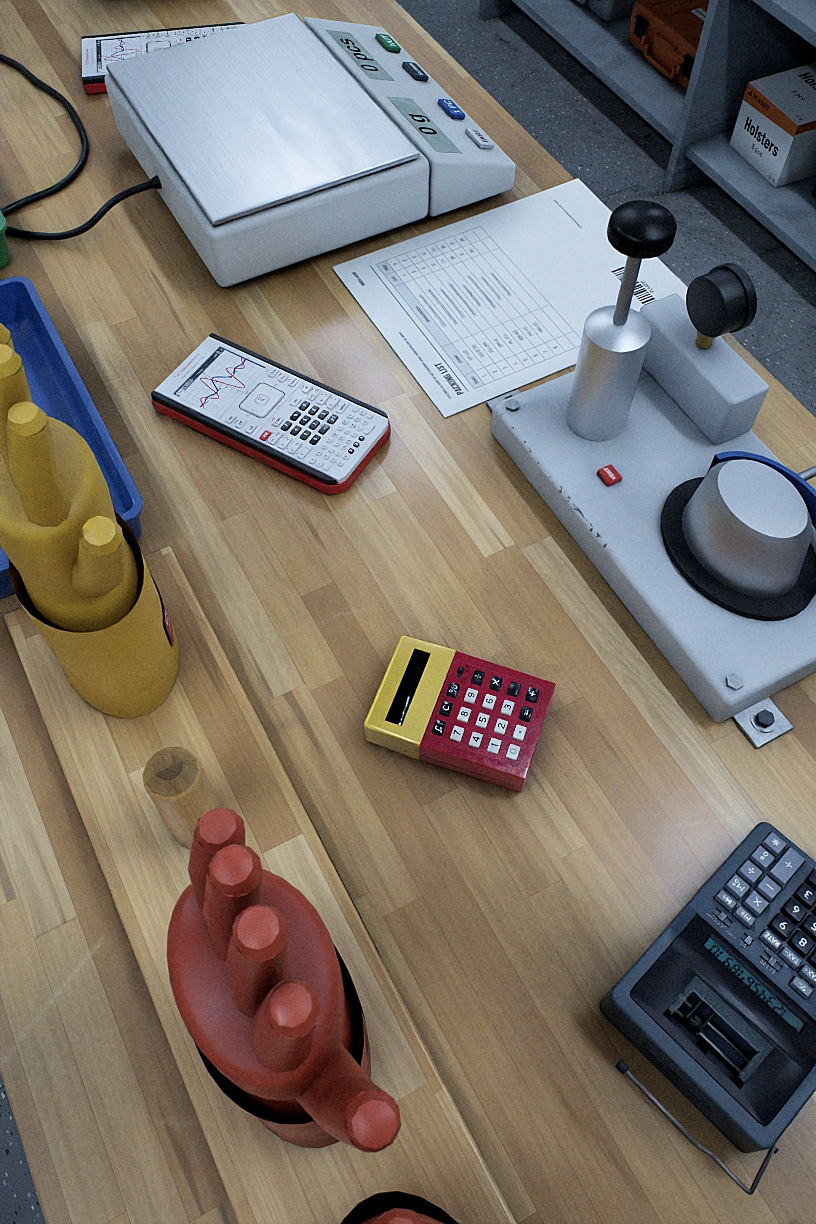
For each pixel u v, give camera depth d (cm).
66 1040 58.8
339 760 68.1
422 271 93.8
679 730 69.3
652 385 81.6
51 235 95.2
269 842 63.3
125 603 60.1
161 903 61.3
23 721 69.6
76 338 89.3
